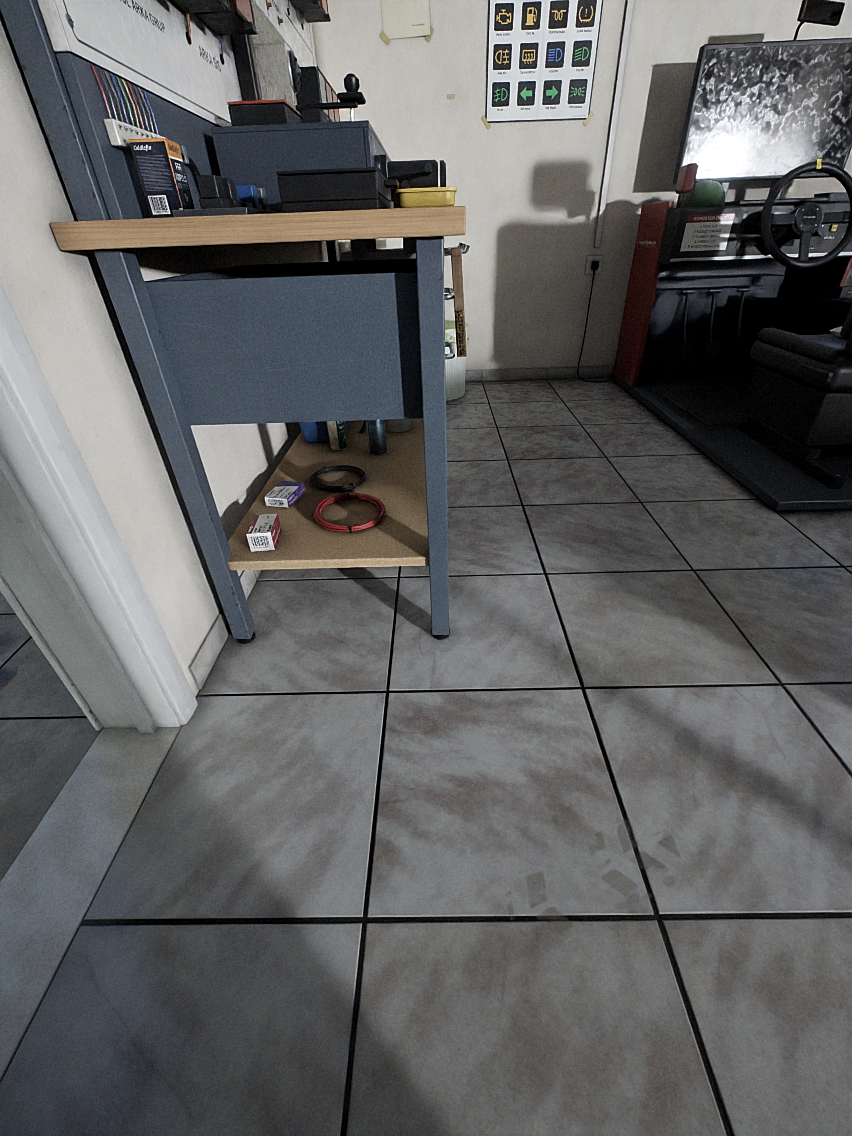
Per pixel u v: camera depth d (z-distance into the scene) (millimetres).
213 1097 527
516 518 1564
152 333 755
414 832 754
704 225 2097
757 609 1160
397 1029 567
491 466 1916
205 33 948
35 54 586
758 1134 494
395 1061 546
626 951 621
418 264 692
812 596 1194
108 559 727
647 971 604
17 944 649
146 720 901
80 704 885
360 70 2224
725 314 2678
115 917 671
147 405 854
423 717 932
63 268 668
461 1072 537
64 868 726
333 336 782
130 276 704
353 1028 571
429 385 787
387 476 1331
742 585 1239
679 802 779
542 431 2229
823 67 2041
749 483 1648
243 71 1094
